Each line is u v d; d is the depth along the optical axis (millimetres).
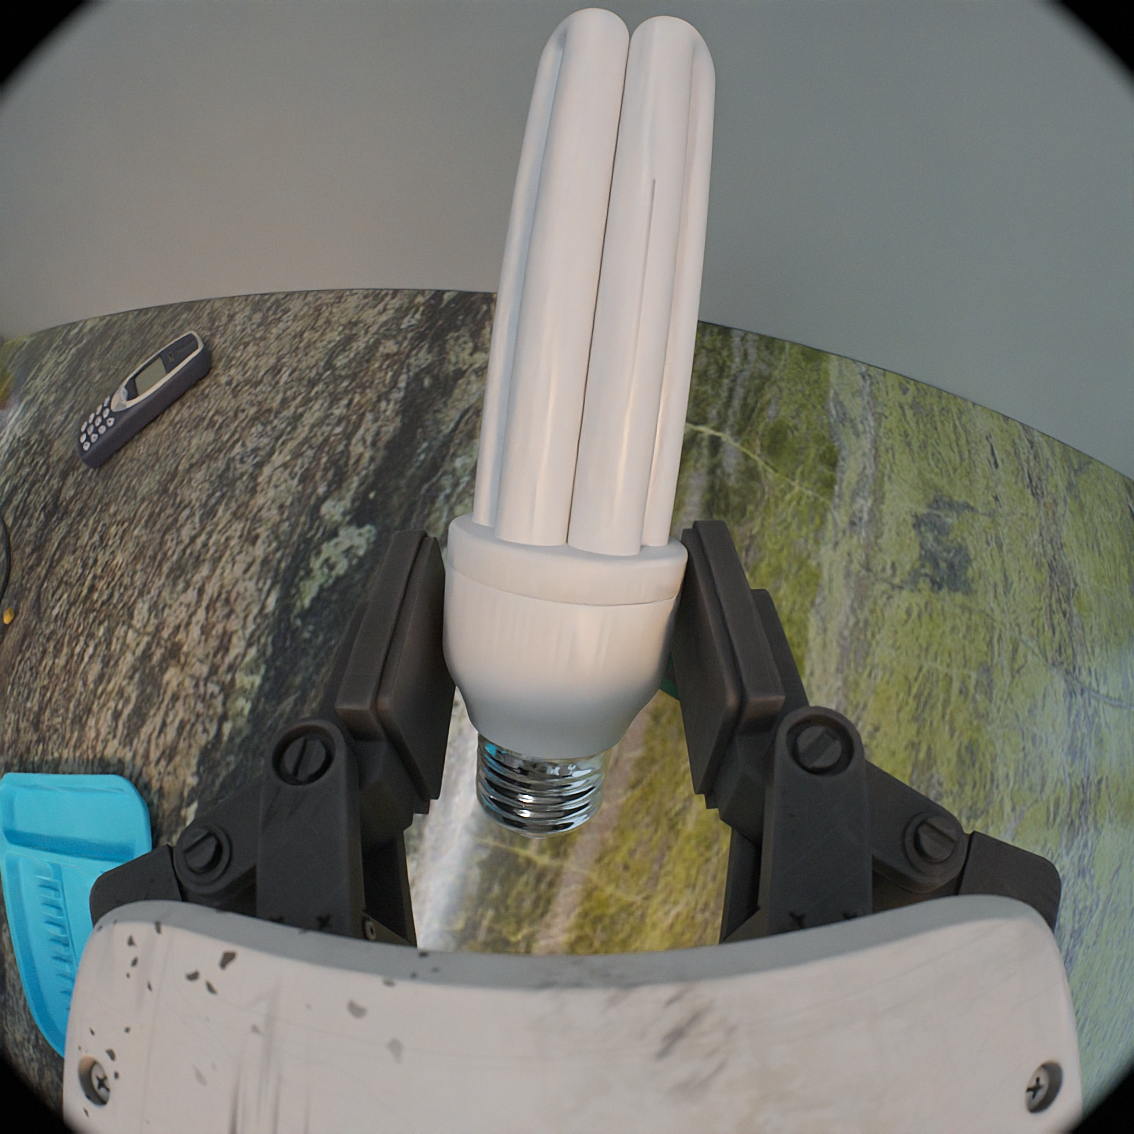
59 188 264
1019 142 156
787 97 202
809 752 62
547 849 233
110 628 281
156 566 301
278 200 323
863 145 212
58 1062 125
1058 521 304
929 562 291
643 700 86
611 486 76
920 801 58
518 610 76
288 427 345
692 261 76
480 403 345
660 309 70
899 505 309
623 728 91
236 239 361
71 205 290
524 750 87
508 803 95
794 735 64
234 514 315
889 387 354
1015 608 276
